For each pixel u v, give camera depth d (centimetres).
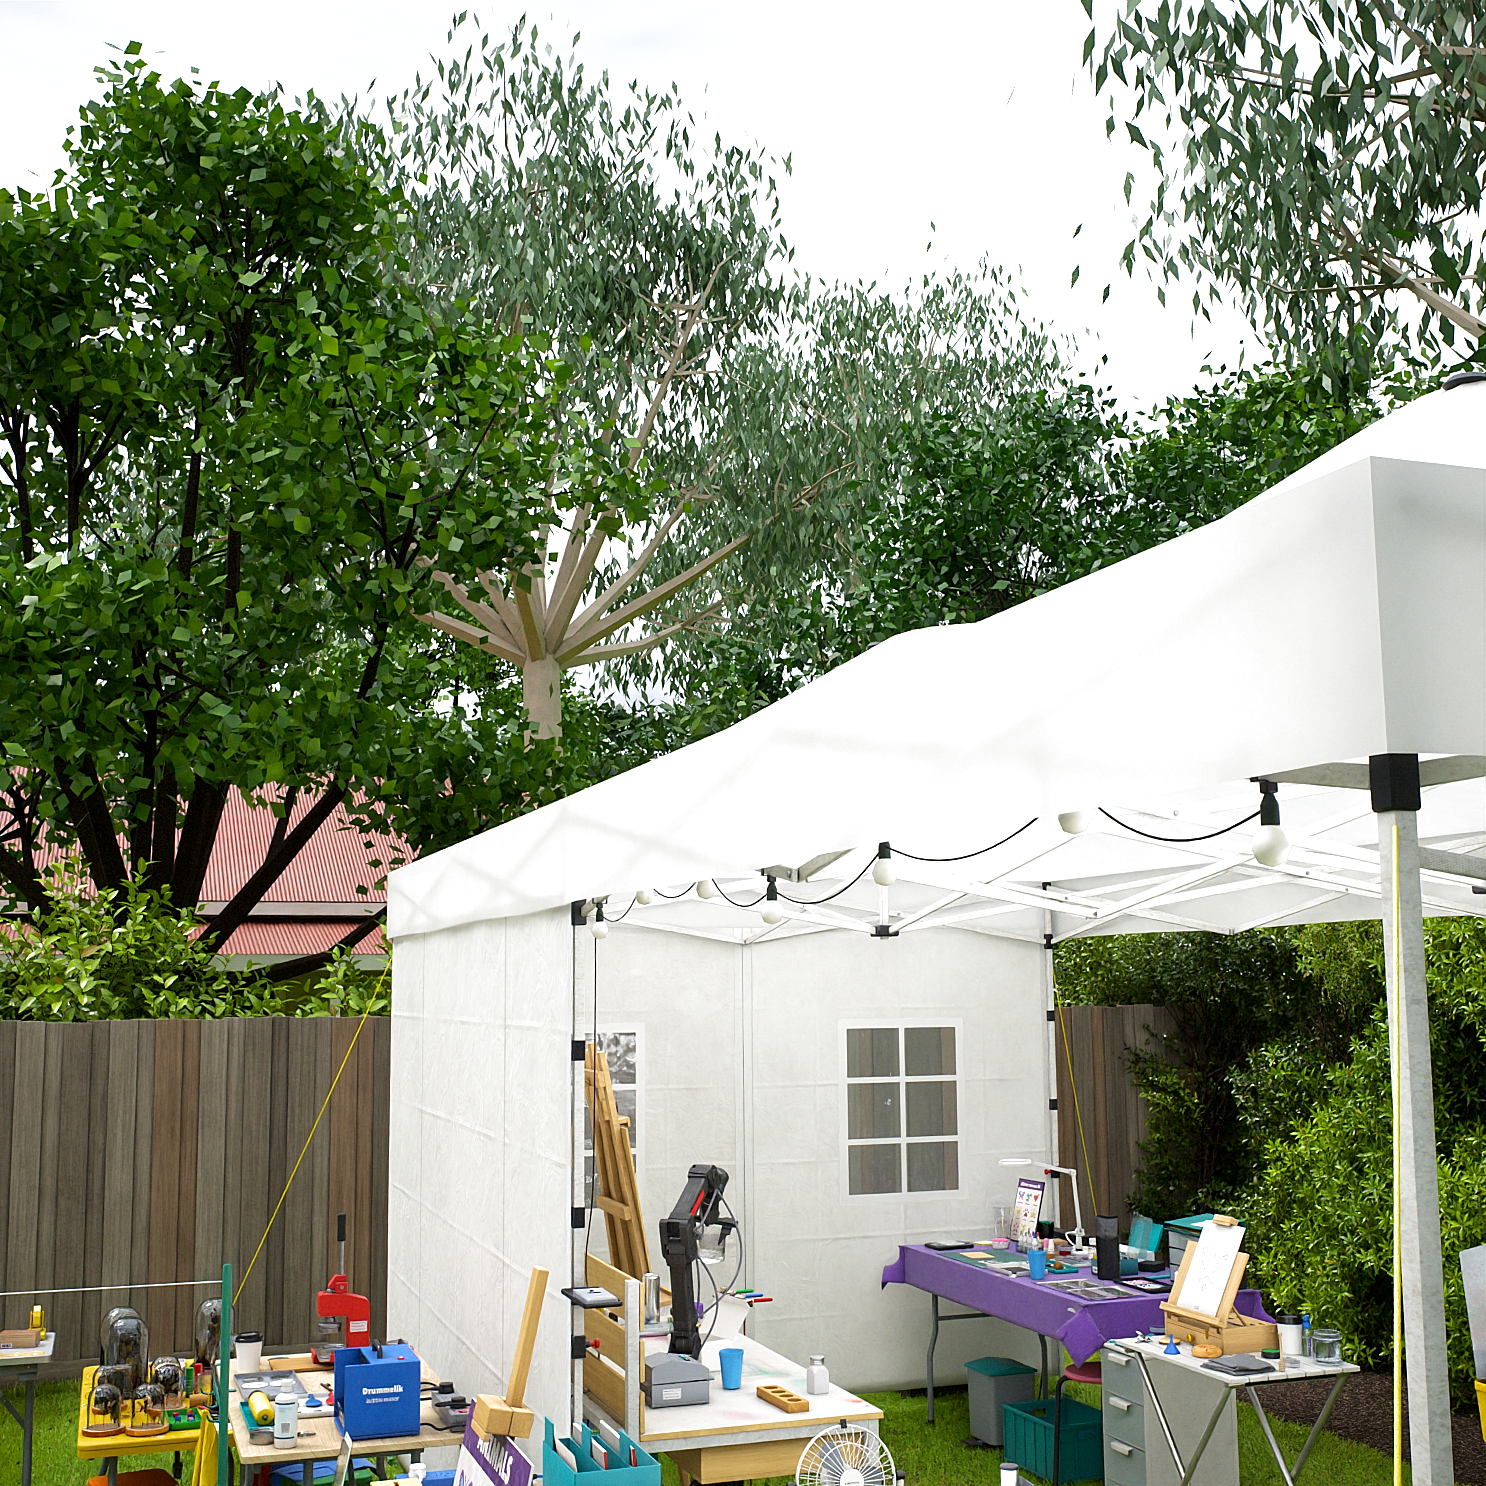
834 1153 774.1
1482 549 161.3
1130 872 762.7
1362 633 158.5
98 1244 834.1
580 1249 428.1
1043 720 213.0
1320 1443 704.5
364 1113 882.7
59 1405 787.6
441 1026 605.7
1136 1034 1033.6
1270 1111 915.5
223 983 976.6
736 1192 757.1
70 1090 837.4
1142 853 727.1
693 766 342.8
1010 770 220.4
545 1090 457.7
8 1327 815.5
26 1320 818.4
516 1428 238.0
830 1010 781.9
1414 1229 153.2
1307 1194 879.0
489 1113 524.1
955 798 235.5
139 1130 846.6
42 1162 830.5
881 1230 776.5
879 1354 768.8
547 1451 309.2
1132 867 754.2
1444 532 160.1
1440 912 582.1
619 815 392.1
